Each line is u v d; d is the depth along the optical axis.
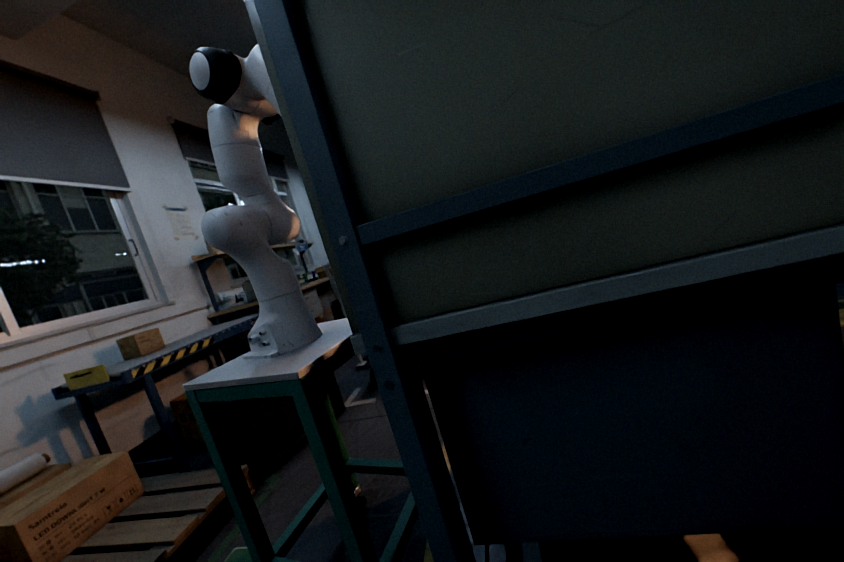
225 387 0.684
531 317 0.421
